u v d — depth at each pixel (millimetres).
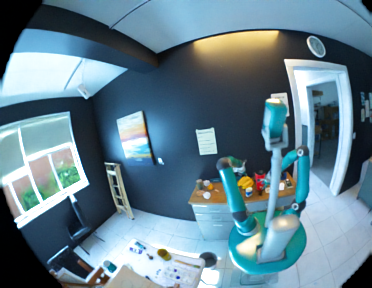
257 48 1019
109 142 1834
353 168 829
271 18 713
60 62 460
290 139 1132
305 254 506
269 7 553
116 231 1336
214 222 1116
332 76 990
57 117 1034
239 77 1146
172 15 680
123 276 165
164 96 1385
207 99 1275
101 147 1957
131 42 819
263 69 1061
